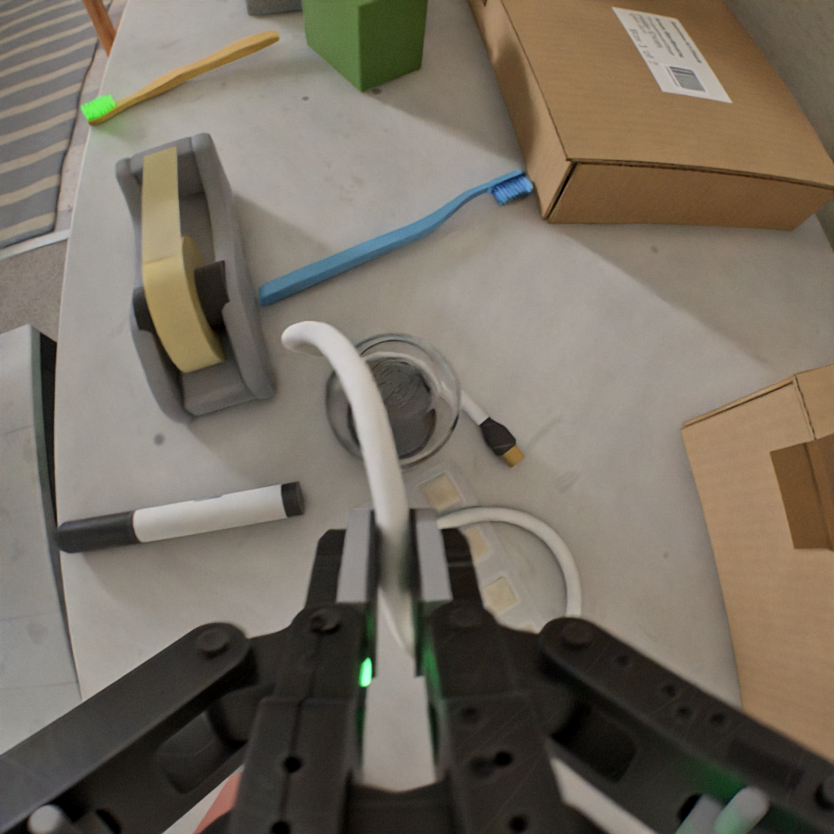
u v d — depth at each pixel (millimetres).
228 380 240
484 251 294
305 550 244
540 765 50
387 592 120
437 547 105
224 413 258
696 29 293
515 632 85
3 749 244
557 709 75
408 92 324
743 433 220
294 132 307
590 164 246
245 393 245
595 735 77
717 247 312
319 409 262
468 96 327
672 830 57
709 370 287
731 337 295
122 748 53
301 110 313
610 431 272
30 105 1174
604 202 282
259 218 288
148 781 56
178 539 240
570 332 285
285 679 68
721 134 260
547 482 262
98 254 275
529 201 306
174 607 231
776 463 198
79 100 1191
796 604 193
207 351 217
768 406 200
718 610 251
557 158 263
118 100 300
